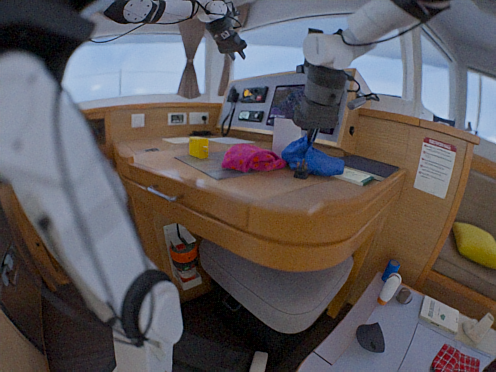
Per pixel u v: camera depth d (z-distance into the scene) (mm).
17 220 552
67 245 140
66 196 131
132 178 545
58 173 114
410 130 600
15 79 51
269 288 511
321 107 413
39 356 286
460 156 450
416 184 624
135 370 279
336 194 376
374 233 613
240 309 672
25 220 596
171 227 725
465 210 795
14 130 65
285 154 540
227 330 817
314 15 855
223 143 940
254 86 1106
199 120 1372
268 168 491
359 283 888
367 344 373
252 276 557
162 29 1108
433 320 384
